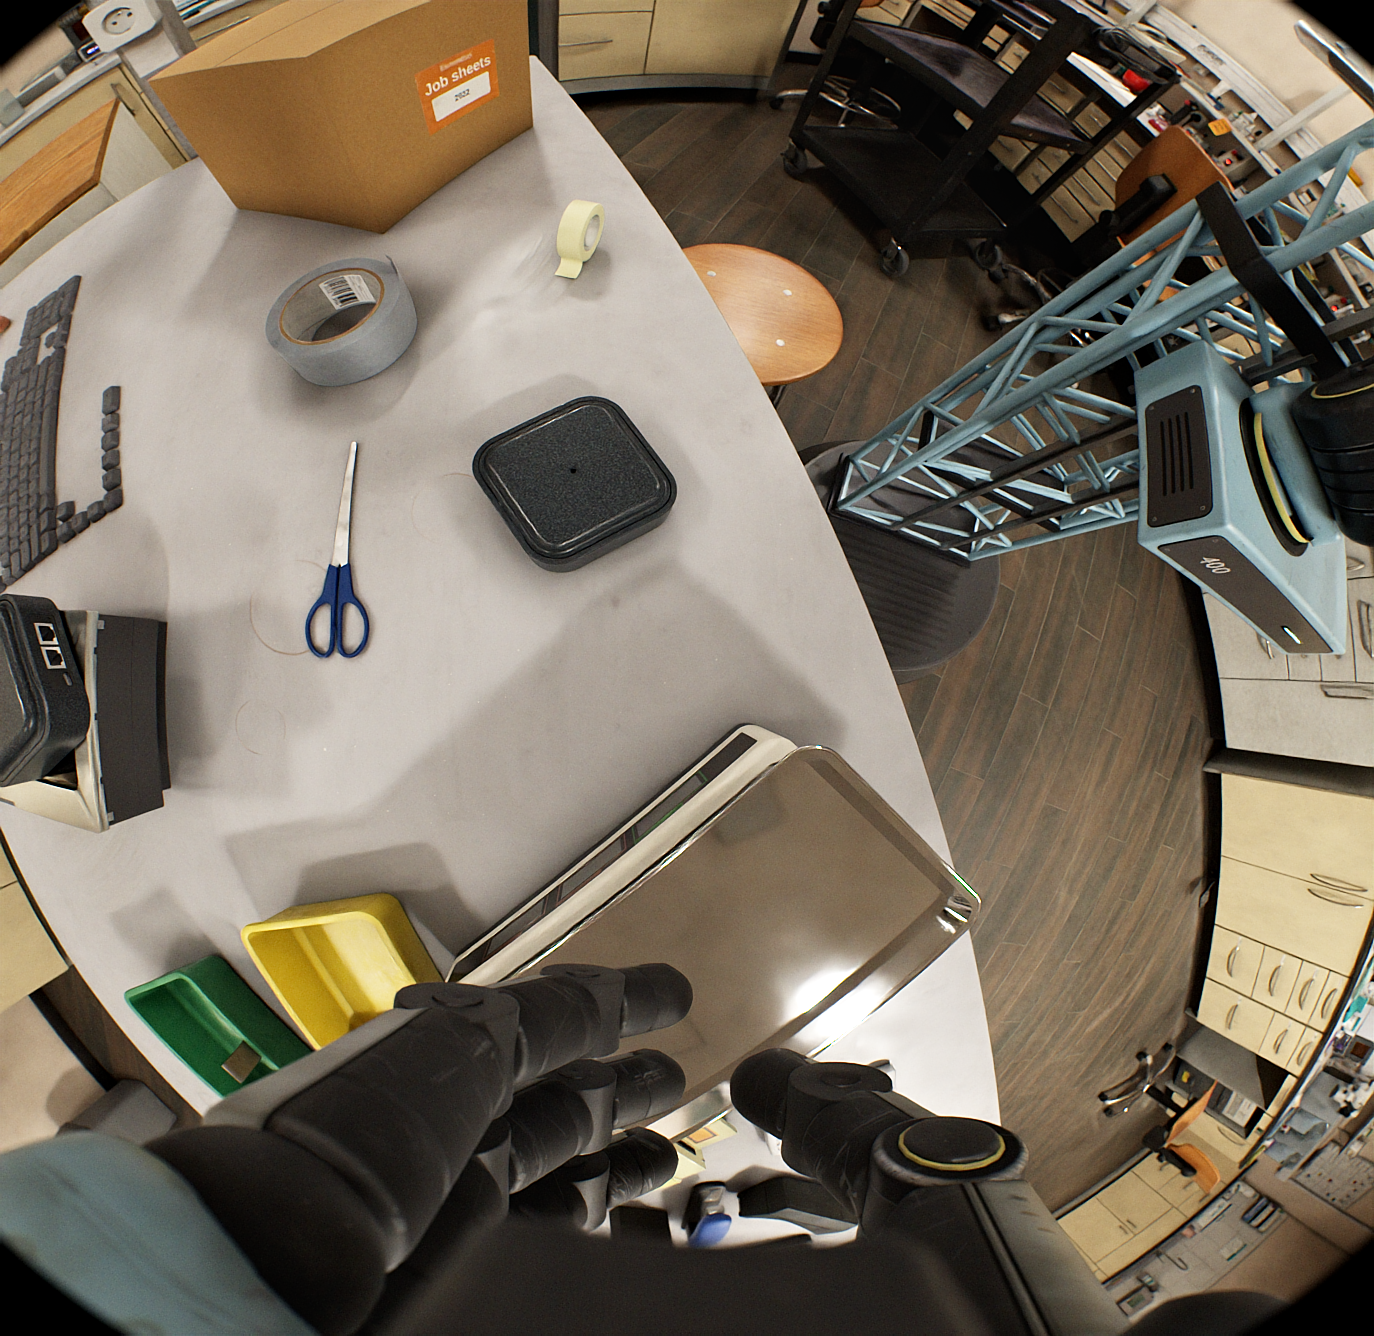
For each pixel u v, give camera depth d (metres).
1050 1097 1.435
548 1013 0.080
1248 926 1.257
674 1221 0.339
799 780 0.262
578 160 0.322
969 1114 0.397
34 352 0.220
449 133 0.249
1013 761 1.304
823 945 0.265
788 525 0.351
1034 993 1.360
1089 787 1.364
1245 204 0.137
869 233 1.246
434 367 0.309
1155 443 0.285
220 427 0.281
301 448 0.294
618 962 0.246
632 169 1.119
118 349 0.253
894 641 0.906
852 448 0.894
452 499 0.314
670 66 0.939
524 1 0.149
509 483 0.281
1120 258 0.270
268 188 0.235
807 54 1.172
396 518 0.308
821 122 1.234
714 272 0.631
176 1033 0.233
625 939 0.247
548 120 0.315
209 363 0.275
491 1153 0.053
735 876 0.256
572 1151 0.069
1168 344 1.013
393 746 0.308
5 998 0.443
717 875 0.255
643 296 0.333
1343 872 0.837
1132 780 1.406
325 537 0.300
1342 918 0.808
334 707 0.301
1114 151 0.687
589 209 0.271
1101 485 0.522
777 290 0.648
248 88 0.113
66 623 0.175
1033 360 1.340
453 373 0.312
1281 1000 1.008
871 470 0.875
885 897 0.271
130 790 0.211
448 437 0.313
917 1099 0.382
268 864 0.290
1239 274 0.161
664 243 0.336
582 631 0.328
